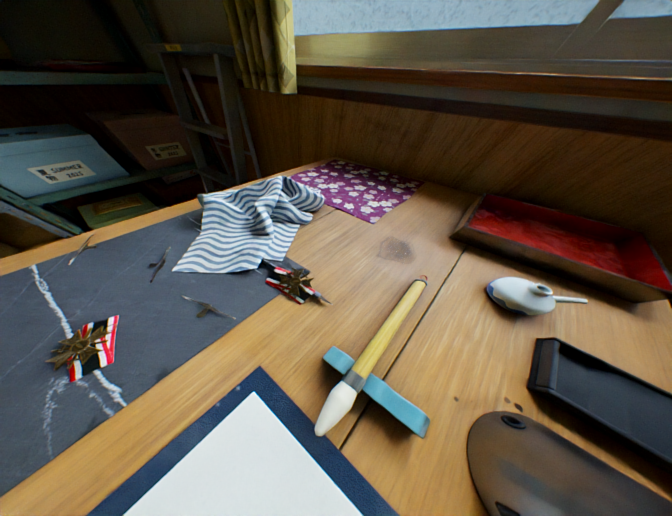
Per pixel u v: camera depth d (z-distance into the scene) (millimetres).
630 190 310
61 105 800
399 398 143
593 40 274
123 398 147
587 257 283
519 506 103
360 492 118
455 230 309
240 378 161
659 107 248
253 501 113
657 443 131
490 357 181
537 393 159
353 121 493
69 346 172
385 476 125
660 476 129
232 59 528
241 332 188
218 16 504
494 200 365
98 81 626
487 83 306
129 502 112
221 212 299
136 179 876
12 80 529
